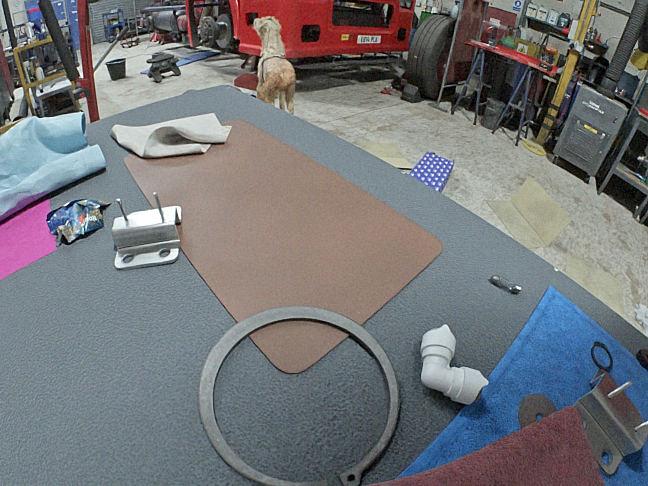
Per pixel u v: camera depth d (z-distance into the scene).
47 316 0.200
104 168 0.366
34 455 0.123
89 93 1.642
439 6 5.443
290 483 0.141
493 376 0.195
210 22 2.997
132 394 0.171
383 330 0.228
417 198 0.359
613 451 0.137
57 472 0.120
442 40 2.782
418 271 0.272
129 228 0.254
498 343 0.220
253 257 0.270
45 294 0.215
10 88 2.969
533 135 3.074
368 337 0.216
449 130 2.728
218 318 0.224
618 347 0.208
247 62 3.796
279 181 0.359
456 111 3.222
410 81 3.249
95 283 0.232
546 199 1.645
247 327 0.214
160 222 0.261
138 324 0.211
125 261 0.254
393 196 0.358
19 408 0.141
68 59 1.421
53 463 0.124
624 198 2.270
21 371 0.161
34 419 0.140
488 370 0.203
